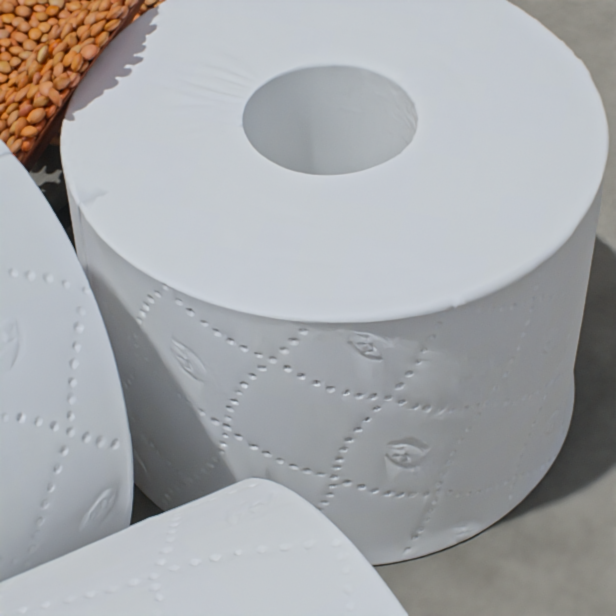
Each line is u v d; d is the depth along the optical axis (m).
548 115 0.388
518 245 0.359
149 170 0.377
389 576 0.407
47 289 0.319
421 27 0.412
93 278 0.383
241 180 0.375
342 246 0.359
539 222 0.364
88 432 0.323
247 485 0.289
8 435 0.310
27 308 0.315
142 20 0.416
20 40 0.515
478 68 0.401
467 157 0.378
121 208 0.368
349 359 0.353
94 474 0.327
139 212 0.367
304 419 0.368
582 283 0.390
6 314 0.312
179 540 0.268
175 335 0.363
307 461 0.379
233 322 0.350
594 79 0.544
